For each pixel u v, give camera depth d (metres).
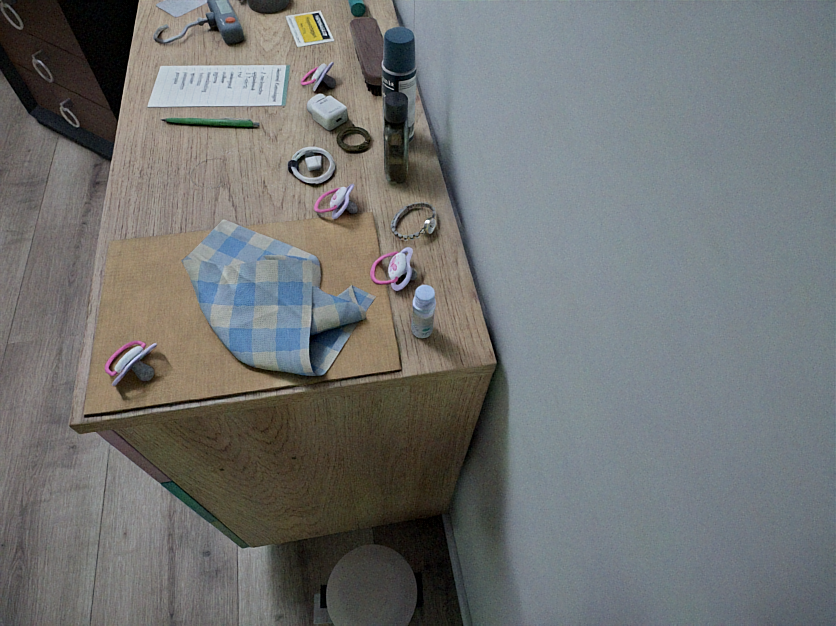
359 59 0.882
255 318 0.610
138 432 0.618
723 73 0.243
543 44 0.428
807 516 0.228
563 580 0.550
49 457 1.408
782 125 0.215
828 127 0.195
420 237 0.724
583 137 0.383
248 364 0.600
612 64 0.333
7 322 1.616
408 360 0.626
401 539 1.334
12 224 1.816
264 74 0.897
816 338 0.213
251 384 0.598
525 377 0.586
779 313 0.230
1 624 1.206
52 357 1.561
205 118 0.821
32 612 1.221
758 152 0.229
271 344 0.597
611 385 0.391
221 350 0.619
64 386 1.515
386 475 0.921
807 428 0.223
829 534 0.218
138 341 0.605
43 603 1.231
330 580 1.047
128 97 0.856
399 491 1.018
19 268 1.722
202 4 1.003
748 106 0.231
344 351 0.624
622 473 0.392
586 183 0.388
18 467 1.391
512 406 0.651
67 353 1.569
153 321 0.636
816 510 0.223
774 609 0.255
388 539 1.333
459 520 1.170
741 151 0.239
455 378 0.641
